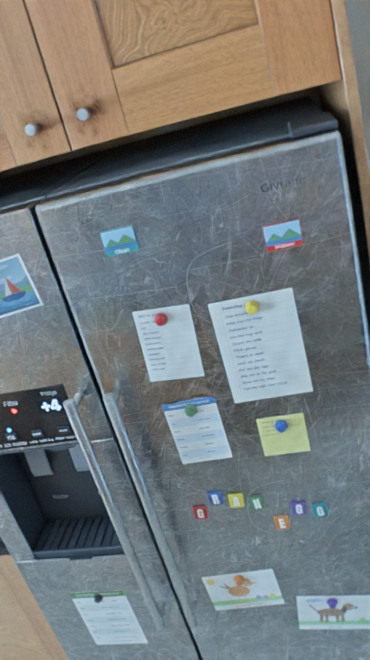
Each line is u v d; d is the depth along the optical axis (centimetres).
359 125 92.3
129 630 146.0
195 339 104.1
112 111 97.6
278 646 140.2
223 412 110.4
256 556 126.8
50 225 98.4
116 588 139.0
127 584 137.7
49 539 140.3
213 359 105.5
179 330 103.8
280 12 86.9
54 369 111.9
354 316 97.5
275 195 90.3
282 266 95.4
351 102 90.9
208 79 93.0
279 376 104.9
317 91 147.8
